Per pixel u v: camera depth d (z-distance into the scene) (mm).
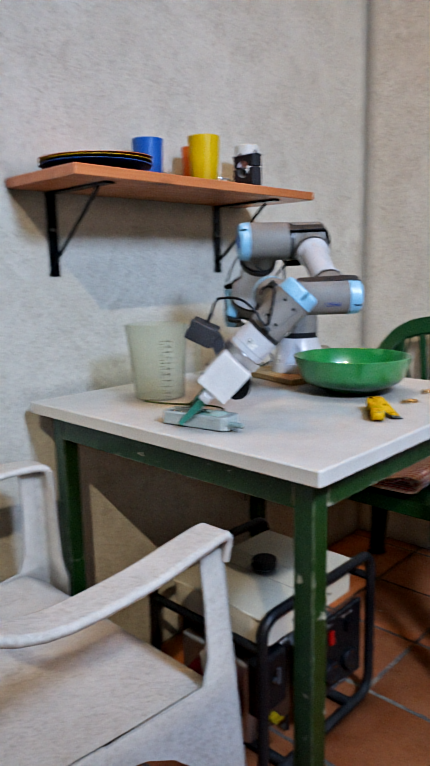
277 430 997
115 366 1466
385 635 1679
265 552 1437
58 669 913
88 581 1473
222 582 851
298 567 877
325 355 1396
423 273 2064
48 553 1197
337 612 1344
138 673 895
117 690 860
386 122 2081
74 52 1306
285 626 1224
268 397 1257
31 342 1302
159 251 1528
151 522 1600
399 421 1038
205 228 1632
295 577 883
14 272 1259
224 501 1797
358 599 1397
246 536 1887
